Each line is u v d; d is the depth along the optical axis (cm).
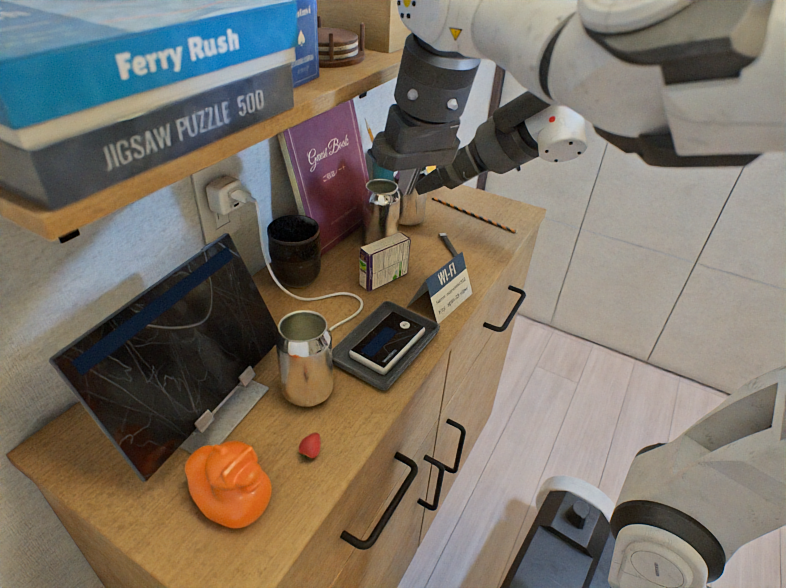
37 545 68.5
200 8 42.7
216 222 75.7
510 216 104.9
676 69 28.9
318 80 60.5
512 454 153.4
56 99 32.8
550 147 71.6
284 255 78.2
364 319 76.5
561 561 110.7
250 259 86.6
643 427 162.9
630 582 74.2
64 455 58.6
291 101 52.2
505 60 42.9
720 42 26.7
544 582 107.2
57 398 63.4
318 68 60.9
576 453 154.5
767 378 64.8
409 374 70.1
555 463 151.5
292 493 56.0
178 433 56.0
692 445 72.7
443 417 91.1
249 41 44.5
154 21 38.3
